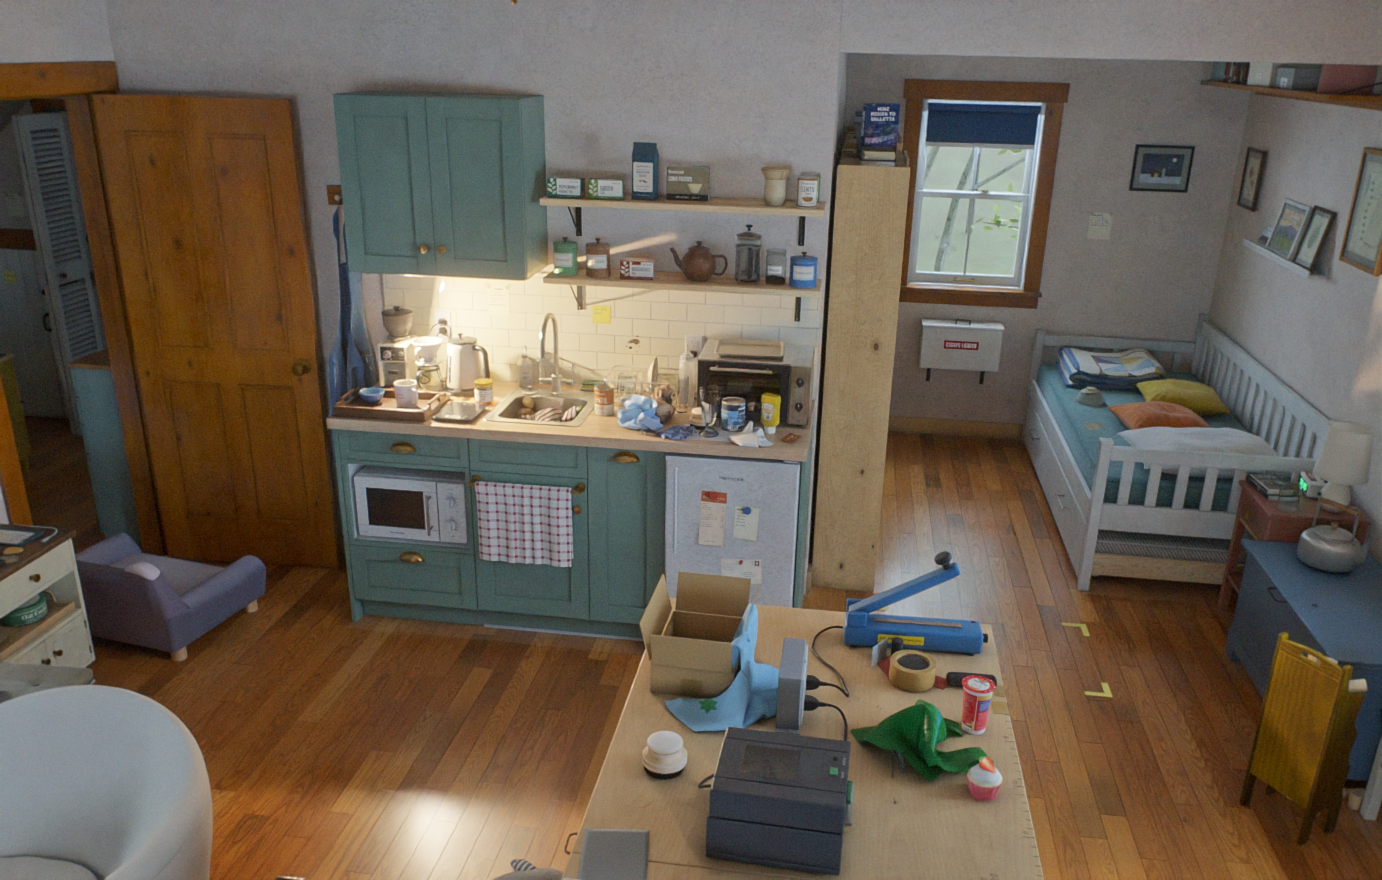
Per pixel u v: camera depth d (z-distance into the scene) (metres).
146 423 4.880
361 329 4.643
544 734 3.860
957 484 6.131
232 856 3.260
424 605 4.560
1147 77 6.039
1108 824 3.474
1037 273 6.469
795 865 1.956
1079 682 4.246
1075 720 4.006
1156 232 6.313
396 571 4.455
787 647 2.438
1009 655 4.424
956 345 6.531
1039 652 4.450
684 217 4.367
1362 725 3.544
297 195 4.412
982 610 4.771
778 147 4.223
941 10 3.976
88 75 4.297
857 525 4.810
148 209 4.487
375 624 4.552
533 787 3.587
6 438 4.012
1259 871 3.289
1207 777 3.708
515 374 4.691
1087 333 6.566
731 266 4.409
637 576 4.308
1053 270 6.467
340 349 4.613
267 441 4.807
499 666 4.269
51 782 2.693
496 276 4.226
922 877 1.956
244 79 4.423
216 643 4.386
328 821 3.413
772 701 2.418
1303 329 5.080
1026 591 4.945
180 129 4.361
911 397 6.855
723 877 1.946
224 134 4.347
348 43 4.315
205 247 4.522
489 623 4.546
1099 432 5.398
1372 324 4.415
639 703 2.449
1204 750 3.851
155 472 4.910
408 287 4.622
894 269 4.403
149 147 4.397
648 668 2.585
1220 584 5.050
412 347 4.543
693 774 2.217
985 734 2.366
